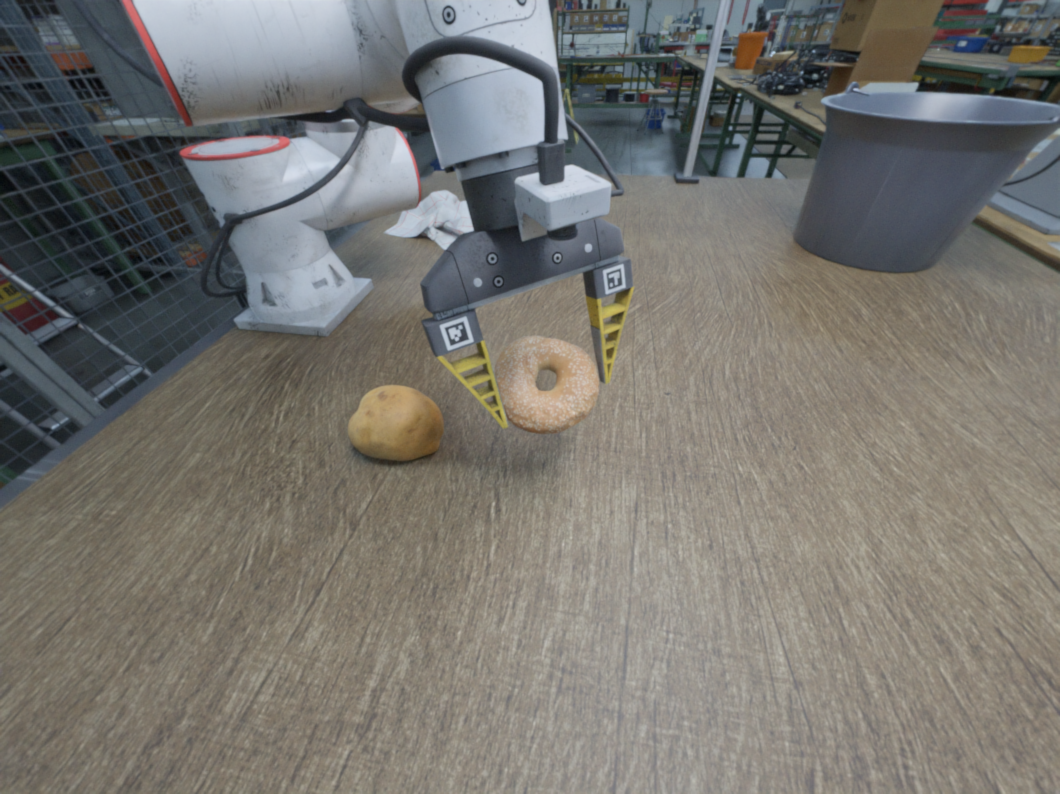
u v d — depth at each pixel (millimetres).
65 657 282
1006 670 266
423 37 194
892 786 227
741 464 394
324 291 572
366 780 233
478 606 302
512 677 268
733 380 486
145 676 273
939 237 635
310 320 574
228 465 406
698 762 236
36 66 1973
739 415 443
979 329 555
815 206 715
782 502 362
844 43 2316
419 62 195
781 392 469
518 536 343
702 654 276
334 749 243
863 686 261
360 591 312
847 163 638
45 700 264
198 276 2714
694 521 350
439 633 289
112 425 451
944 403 450
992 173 565
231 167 450
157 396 486
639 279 684
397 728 250
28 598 313
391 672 272
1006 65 3698
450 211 833
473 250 243
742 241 794
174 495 380
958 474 380
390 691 264
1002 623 286
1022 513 349
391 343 558
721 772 232
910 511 353
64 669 277
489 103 199
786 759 236
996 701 254
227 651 283
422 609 301
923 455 397
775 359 515
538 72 164
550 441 421
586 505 364
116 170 2144
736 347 535
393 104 306
